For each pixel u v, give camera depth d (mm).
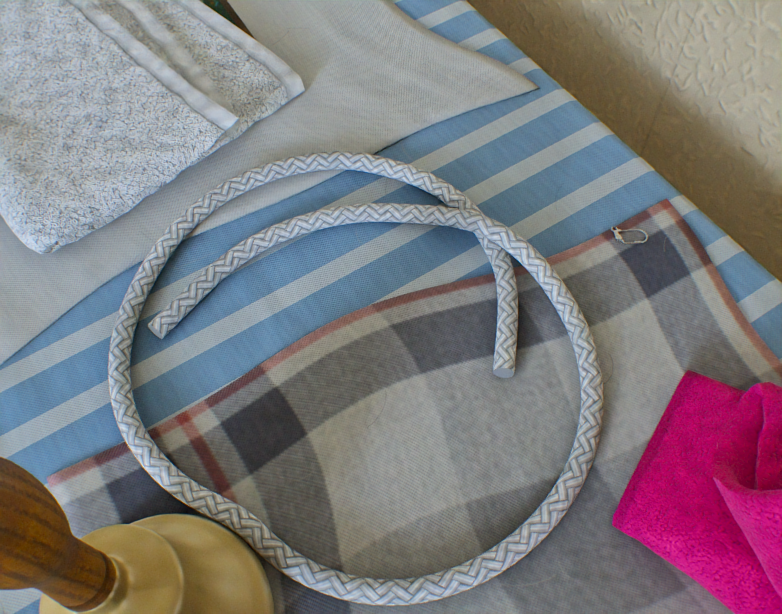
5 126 395
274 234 374
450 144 414
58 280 370
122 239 382
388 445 325
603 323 353
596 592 292
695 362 342
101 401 338
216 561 279
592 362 333
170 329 352
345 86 437
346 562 299
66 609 234
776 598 274
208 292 363
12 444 329
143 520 301
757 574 277
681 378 338
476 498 312
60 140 394
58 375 345
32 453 326
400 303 360
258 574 289
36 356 351
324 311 360
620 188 396
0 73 421
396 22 464
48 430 332
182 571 247
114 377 334
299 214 391
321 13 470
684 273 366
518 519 307
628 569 296
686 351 345
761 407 306
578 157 407
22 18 445
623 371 341
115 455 324
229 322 358
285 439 326
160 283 370
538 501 311
